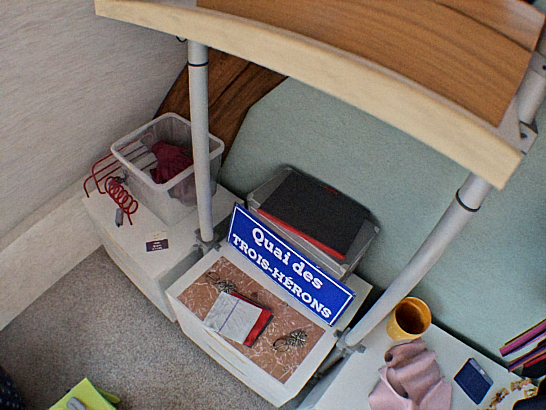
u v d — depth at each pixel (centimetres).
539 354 43.5
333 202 100.5
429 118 19.6
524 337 42.6
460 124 18.3
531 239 66.1
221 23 26.1
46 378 112.0
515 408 43.5
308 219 94.8
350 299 90.3
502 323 85.6
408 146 80.0
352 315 103.9
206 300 102.8
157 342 140.6
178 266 116.2
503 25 14.0
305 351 93.8
